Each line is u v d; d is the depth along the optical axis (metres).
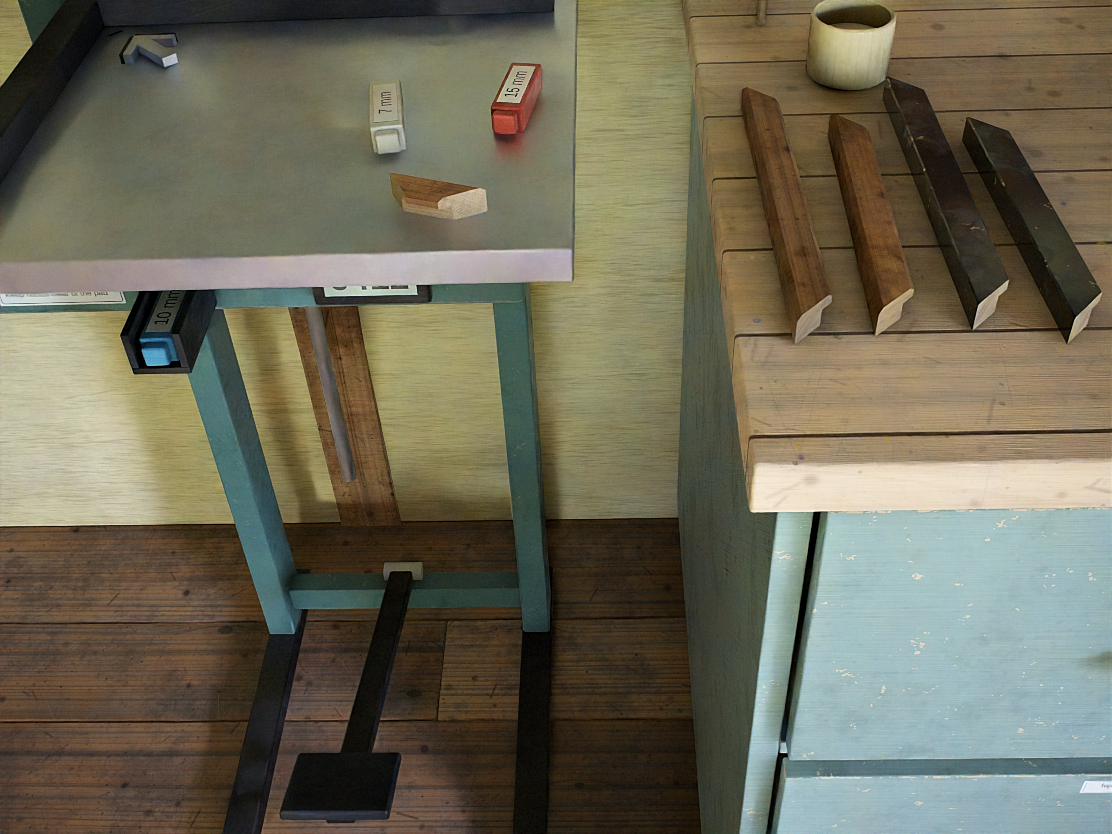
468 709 1.621
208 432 1.430
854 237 0.812
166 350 0.871
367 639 1.713
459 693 1.640
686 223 1.505
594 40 1.346
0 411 1.737
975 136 0.879
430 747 1.580
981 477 0.669
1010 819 0.917
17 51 1.366
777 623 0.792
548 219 0.853
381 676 1.421
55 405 1.727
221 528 1.880
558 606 1.742
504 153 0.921
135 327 0.878
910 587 0.738
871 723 0.835
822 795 0.898
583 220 1.504
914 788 0.890
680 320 1.606
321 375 1.405
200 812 1.523
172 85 1.026
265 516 1.549
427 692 1.643
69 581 1.813
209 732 1.609
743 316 0.764
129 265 0.841
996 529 0.702
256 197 0.890
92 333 1.638
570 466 1.790
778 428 0.688
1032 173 0.836
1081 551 0.714
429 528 1.863
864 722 0.834
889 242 0.782
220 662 1.693
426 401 1.710
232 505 1.513
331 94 1.002
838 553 0.718
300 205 0.879
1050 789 0.888
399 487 1.826
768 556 0.764
